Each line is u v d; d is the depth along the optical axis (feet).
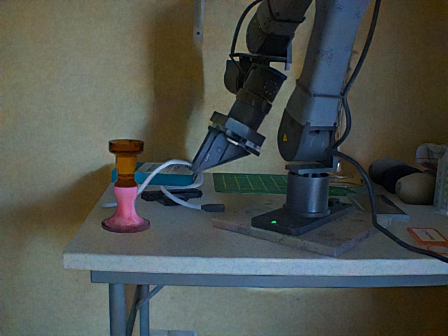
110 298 2.386
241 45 3.866
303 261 2.213
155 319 4.228
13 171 3.955
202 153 2.995
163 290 4.185
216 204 2.875
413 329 4.364
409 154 4.076
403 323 4.347
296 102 2.521
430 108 4.016
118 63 3.847
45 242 4.069
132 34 3.813
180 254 2.216
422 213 3.010
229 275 2.311
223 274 2.212
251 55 2.926
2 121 3.881
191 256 2.199
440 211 2.995
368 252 2.320
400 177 3.432
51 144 3.932
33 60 3.810
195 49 3.856
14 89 3.842
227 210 2.930
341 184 3.477
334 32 2.297
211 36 3.844
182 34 3.831
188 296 4.204
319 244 2.276
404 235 2.581
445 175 2.959
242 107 2.952
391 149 4.061
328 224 2.568
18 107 3.868
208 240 2.412
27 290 4.136
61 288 4.145
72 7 3.754
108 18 3.783
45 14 3.752
